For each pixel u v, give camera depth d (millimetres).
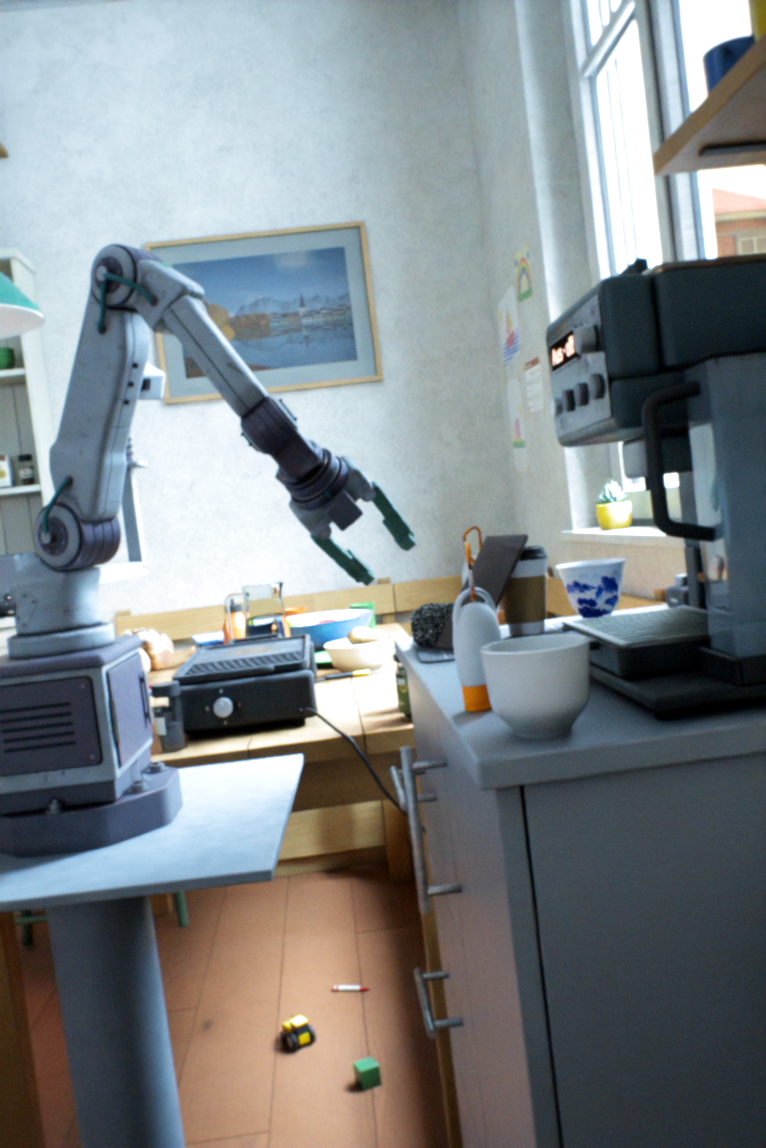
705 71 1265
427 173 3518
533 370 3032
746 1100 734
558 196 2756
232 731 1696
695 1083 730
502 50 2923
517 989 721
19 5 3387
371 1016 2234
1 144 3341
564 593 2767
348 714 1725
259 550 3542
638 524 2615
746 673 739
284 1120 1877
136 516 1683
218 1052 2155
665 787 718
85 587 1217
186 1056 2153
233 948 2690
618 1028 724
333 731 1599
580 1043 723
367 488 1128
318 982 2431
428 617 1267
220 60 3451
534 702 722
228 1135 1850
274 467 3531
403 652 1289
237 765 1482
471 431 3573
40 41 3407
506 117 2977
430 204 3524
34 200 3431
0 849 1176
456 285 3544
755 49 1016
